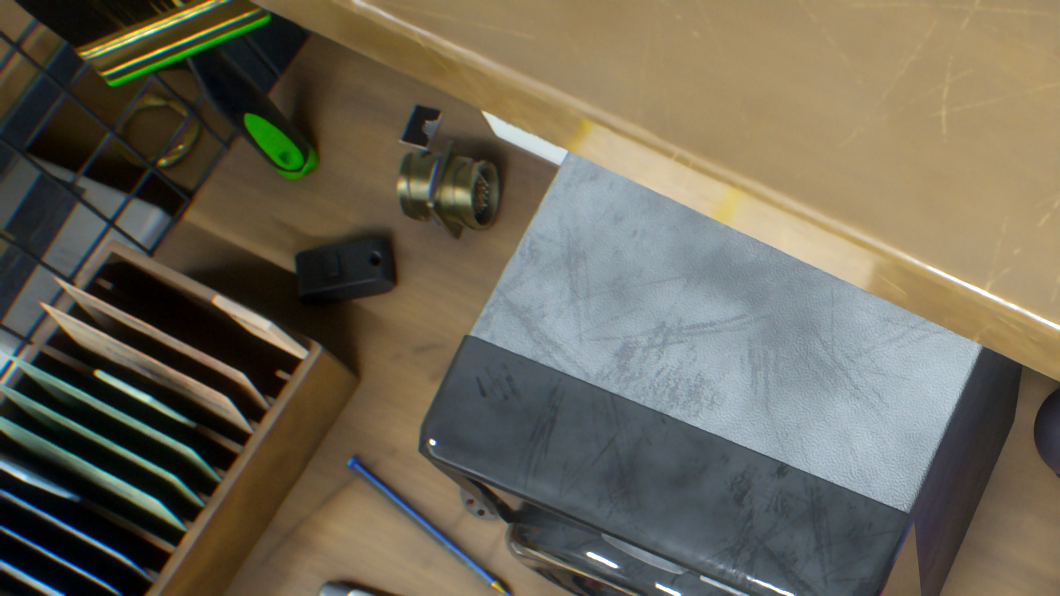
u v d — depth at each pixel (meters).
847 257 0.256
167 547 0.830
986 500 0.895
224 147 1.045
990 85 0.254
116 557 0.822
